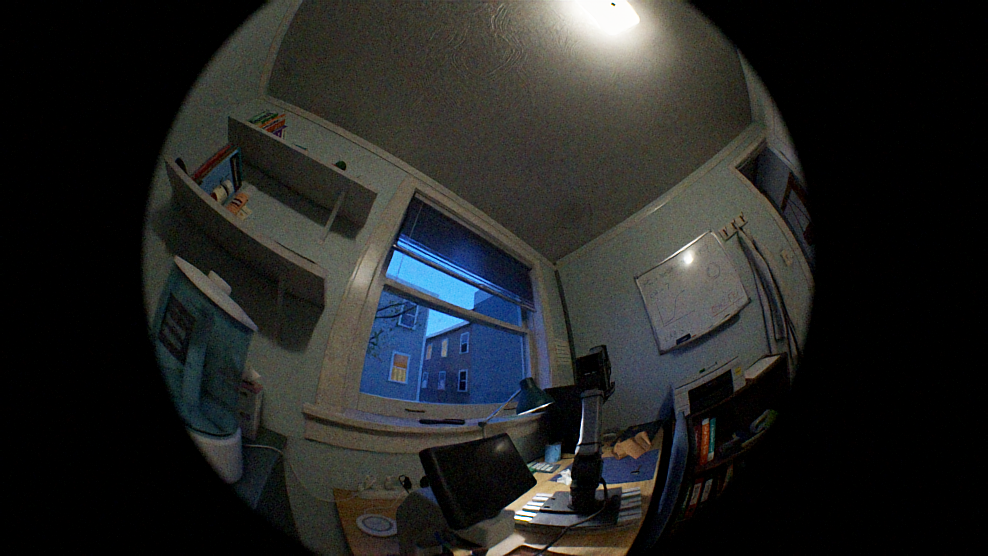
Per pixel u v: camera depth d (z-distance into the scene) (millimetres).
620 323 1084
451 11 354
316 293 379
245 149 286
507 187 1218
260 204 384
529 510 176
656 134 725
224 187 177
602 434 714
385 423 379
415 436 422
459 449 106
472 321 1047
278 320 316
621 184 1093
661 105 554
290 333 352
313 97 593
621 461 314
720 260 565
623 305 1120
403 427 396
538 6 299
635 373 832
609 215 1328
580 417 743
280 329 331
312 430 244
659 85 454
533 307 1357
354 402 444
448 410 640
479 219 1279
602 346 605
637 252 1166
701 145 610
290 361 315
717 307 518
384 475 284
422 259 862
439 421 511
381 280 750
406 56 549
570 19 327
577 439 762
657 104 562
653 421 524
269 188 423
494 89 728
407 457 368
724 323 442
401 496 224
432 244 951
